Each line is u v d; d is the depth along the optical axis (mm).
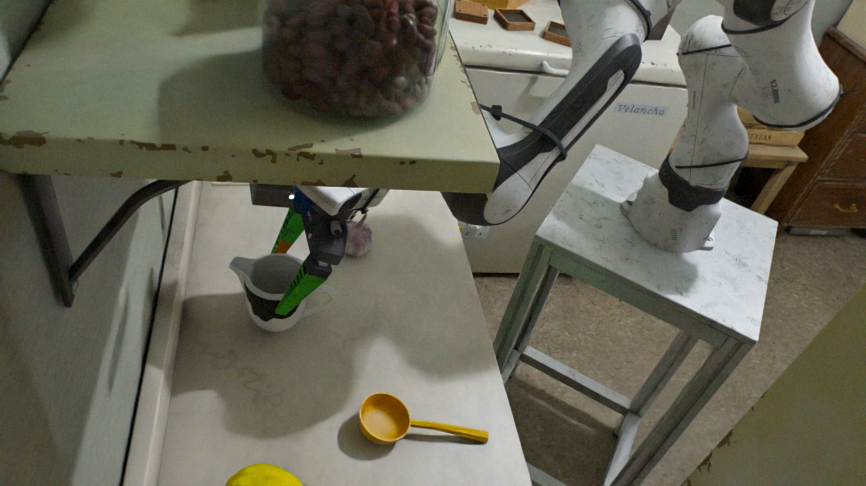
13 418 339
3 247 321
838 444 455
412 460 727
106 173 299
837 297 2551
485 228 2071
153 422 628
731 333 1076
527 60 1675
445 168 331
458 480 720
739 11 723
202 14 391
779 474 507
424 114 355
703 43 1022
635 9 654
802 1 701
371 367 810
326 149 314
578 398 1943
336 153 314
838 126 2432
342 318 859
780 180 2483
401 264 955
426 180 334
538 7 1898
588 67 649
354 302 883
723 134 1064
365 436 738
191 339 789
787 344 2295
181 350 775
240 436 709
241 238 932
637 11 656
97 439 507
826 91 938
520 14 1805
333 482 691
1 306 320
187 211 851
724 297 1126
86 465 478
